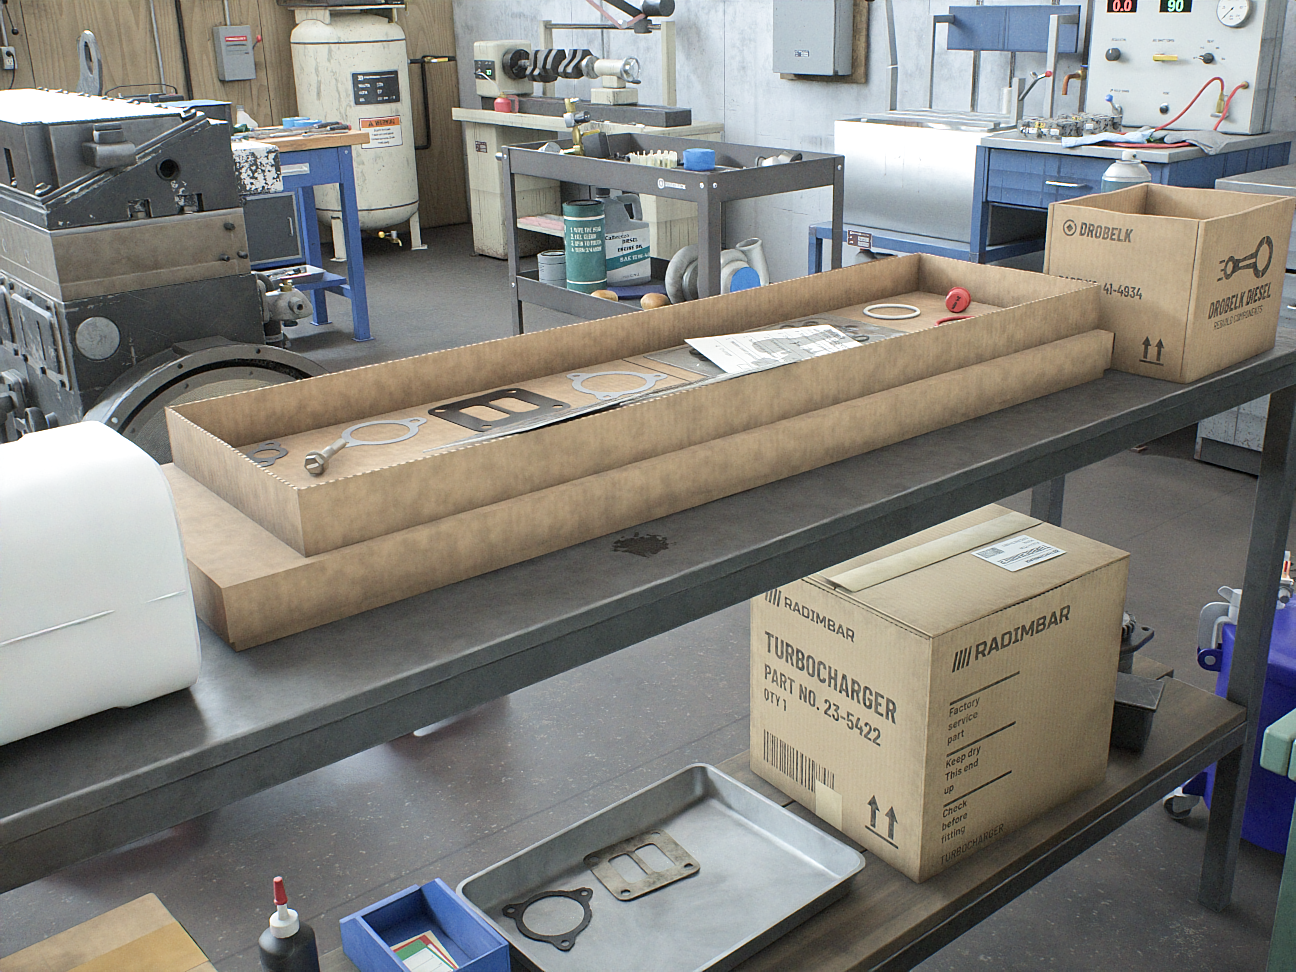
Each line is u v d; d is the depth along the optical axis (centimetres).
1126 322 161.8
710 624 306.2
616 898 157.4
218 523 108.9
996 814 164.9
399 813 238.8
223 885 220.7
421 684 97.1
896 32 540.7
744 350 150.0
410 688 96.5
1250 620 191.7
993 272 171.2
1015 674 159.0
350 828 234.9
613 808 167.8
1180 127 423.3
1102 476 390.1
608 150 375.1
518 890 158.8
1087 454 148.8
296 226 705.9
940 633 148.0
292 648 100.0
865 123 475.8
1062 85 487.4
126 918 83.0
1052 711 166.0
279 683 95.0
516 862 158.7
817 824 170.8
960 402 145.1
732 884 159.3
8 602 82.0
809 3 554.2
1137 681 187.6
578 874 161.8
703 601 115.5
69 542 83.7
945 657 149.8
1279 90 426.8
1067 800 174.1
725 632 302.2
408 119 729.3
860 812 165.0
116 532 85.2
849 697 161.6
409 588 107.7
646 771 249.6
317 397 129.7
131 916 83.2
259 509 107.3
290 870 224.0
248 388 237.7
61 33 663.4
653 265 420.4
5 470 86.8
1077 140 395.4
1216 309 158.6
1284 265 168.4
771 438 128.3
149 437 228.6
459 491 109.1
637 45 669.3
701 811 173.5
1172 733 189.1
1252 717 196.7
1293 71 422.0
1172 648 290.0
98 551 84.8
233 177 238.1
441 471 107.5
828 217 594.8
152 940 80.9
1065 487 382.5
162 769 85.7
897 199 472.3
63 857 84.3
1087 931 205.0
